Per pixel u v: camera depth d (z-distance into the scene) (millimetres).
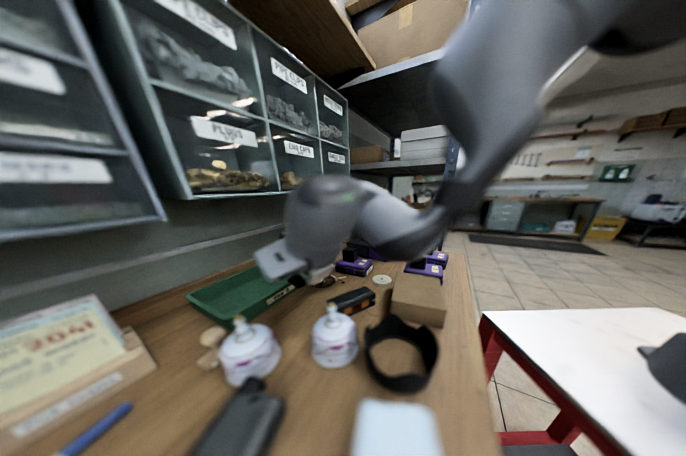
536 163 3102
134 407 226
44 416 199
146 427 206
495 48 141
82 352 228
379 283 484
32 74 169
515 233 3174
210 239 469
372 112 1007
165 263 399
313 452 184
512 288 1633
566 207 3172
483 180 177
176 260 415
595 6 124
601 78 2247
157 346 313
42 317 216
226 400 231
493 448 184
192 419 213
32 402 200
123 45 230
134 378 256
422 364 271
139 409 224
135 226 352
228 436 175
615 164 2760
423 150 709
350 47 503
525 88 146
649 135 2534
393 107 949
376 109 969
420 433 121
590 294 1521
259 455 166
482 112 160
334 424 205
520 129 156
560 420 573
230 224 507
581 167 2908
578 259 2205
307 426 204
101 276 325
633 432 205
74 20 183
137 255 360
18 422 187
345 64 572
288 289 447
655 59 1913
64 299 296
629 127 2484
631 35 175
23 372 197
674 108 2257
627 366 278
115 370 239
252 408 197
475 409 216
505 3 133
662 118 2318
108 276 332
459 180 187
